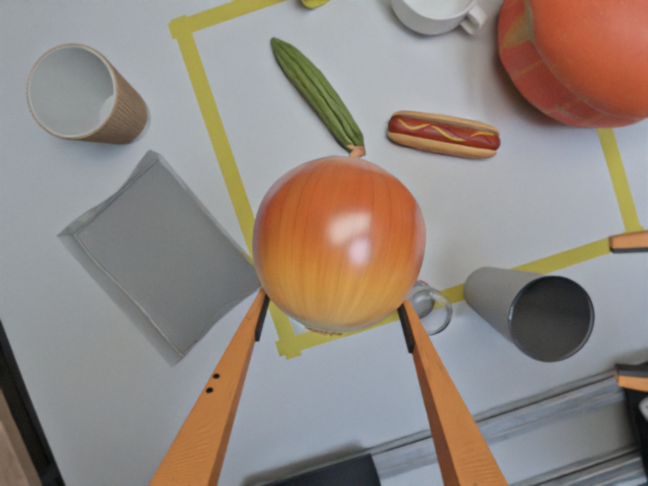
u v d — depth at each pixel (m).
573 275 0.506
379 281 0.140
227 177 0.501
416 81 0.493
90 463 0.524
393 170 0.500
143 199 0.503
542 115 0.495
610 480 0.492
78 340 0.514
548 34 0.345
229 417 0.116
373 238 0.137
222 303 0.510
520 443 0.520
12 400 1.290
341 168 0.148
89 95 0.466
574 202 0.501
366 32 0.490
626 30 0.307
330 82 0.494
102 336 0.514
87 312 0.512
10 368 1.320
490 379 0.515
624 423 0.517
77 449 0.523
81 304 0.512
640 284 0.506
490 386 0.515
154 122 0.498
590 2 0.317
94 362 0.516
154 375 0.517
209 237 0.505
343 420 0.519
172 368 0.516
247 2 0.488
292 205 0.143
